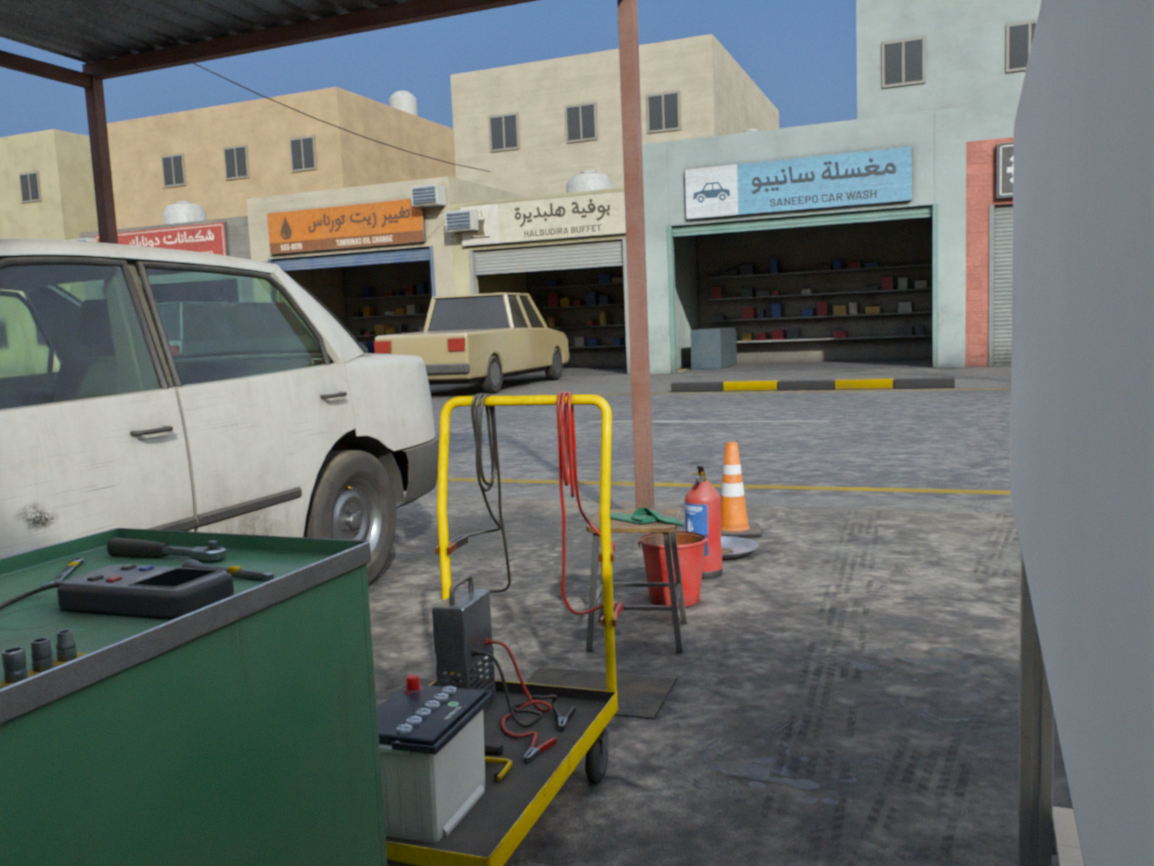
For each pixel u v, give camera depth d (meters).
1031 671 1.541
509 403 2.368
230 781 1.055
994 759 2.267
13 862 0.810
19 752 0.815
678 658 3.039
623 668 2.970
